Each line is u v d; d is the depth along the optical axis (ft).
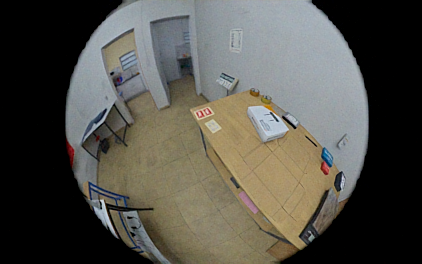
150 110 6.794
